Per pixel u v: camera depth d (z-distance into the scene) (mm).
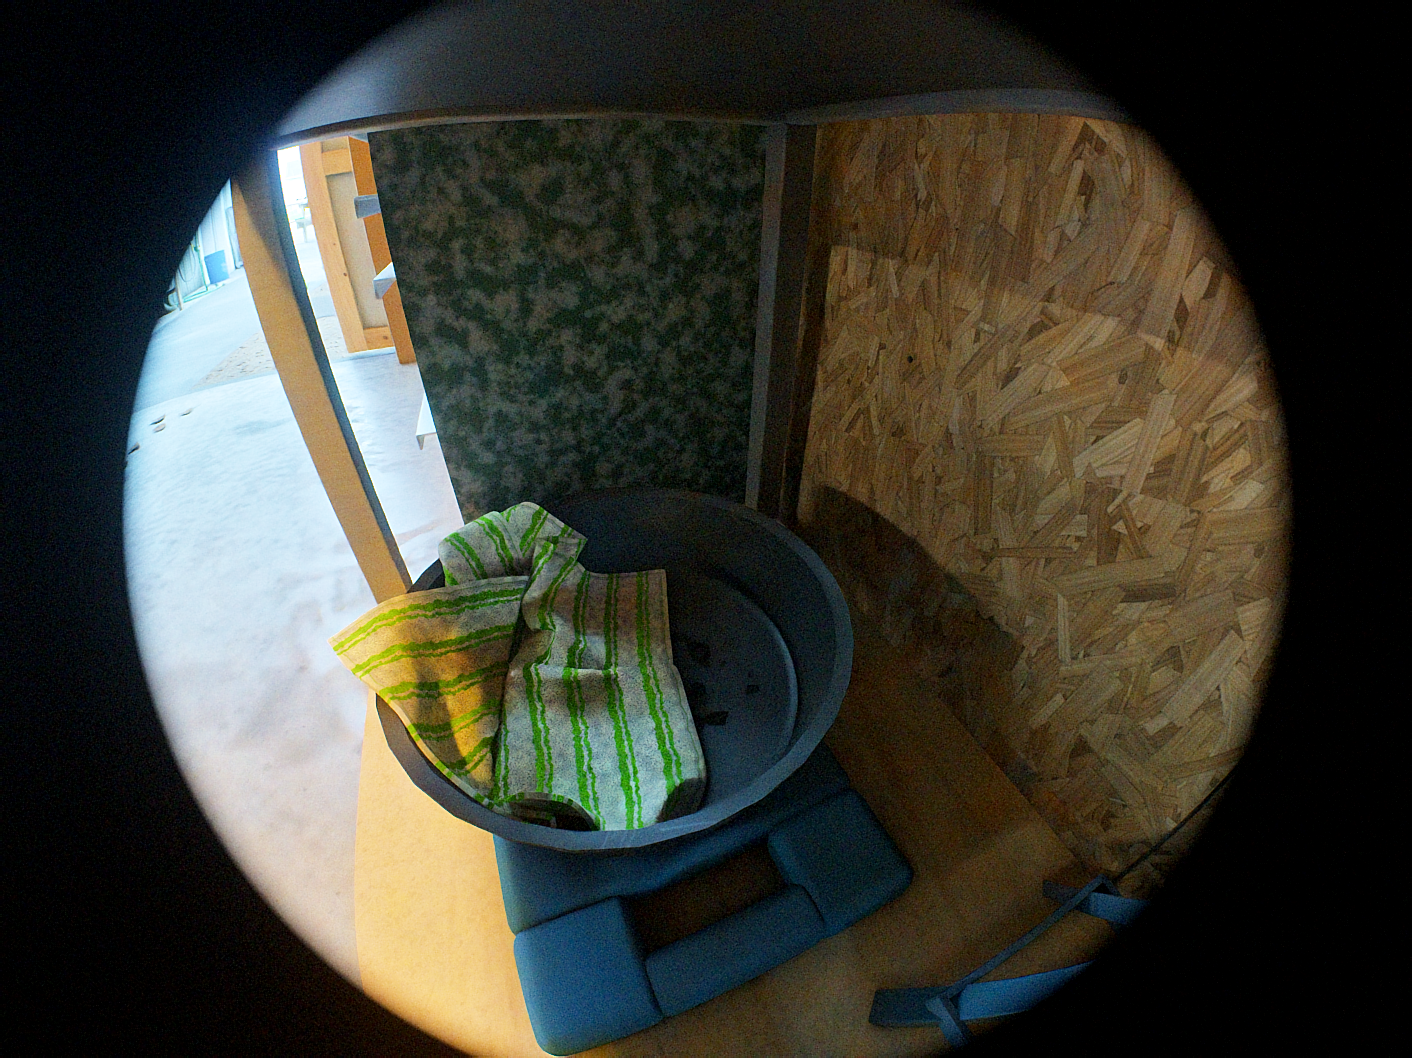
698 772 391
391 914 332
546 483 727
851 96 344
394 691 341
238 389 1831
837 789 394
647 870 341
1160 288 275
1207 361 259
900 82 278
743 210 625
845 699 508
